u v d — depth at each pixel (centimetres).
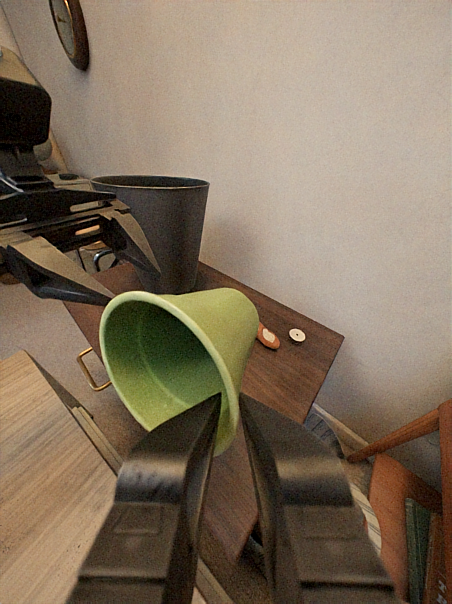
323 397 74.9
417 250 38.3
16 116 13.1
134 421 78.4
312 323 50.8
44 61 107.2
